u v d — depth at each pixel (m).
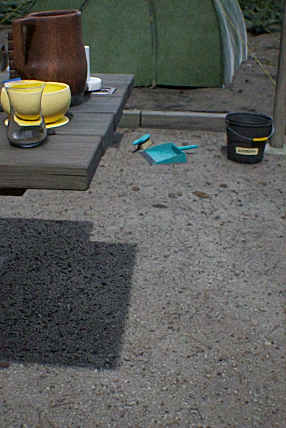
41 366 1.470
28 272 1.942
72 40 0.976
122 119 3.793
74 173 0.717
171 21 5.013
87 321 1.675
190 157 3.210
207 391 1.390
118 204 2.534
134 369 1.469
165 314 1.718
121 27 5.027
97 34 5.049
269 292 1.838
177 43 4.980
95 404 1.339
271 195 2.676
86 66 1.022
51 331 1.620
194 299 1.801
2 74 1.388
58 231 2.258
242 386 1.407
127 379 1.431
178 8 5.025
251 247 2.155
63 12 1.030
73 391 1.381
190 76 5.017
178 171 2.975
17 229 2.267
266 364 1.491
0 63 3.064
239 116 3.236
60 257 2.045
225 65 5.070
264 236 2.249
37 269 1.958
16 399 1.344
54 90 0.956
